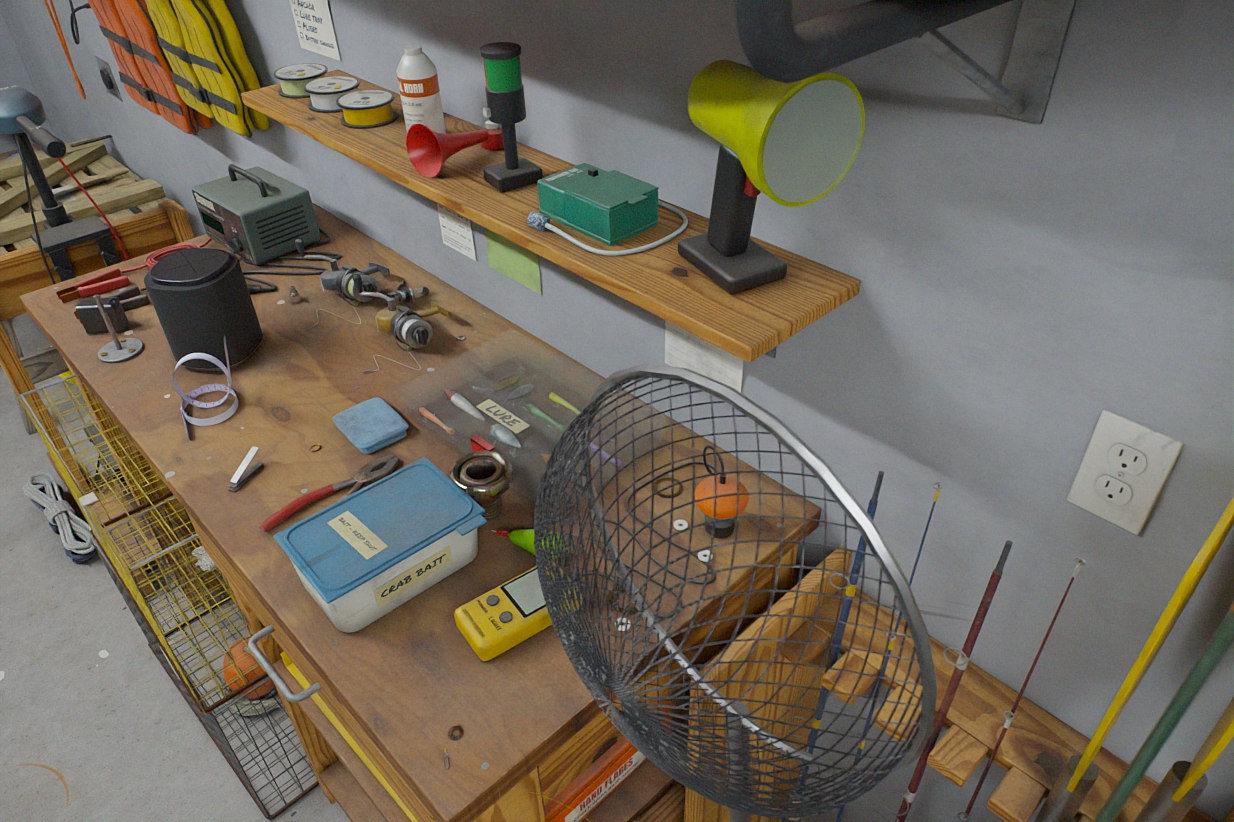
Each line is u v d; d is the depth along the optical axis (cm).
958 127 77.7
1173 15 62.4
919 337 90.8
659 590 102.8
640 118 106.6
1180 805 78.6
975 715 100.0
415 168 117.7
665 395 128.5
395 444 125.2
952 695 96.7
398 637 98.1
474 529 103.8
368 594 96.3
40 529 239.7
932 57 76.6
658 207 107.7
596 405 60.7
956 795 120.1
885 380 96.7
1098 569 87.4
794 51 45.6
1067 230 74.7
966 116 76.7
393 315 145.0
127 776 181.3
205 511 114.9
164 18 181.3
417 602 102.0
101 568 227.8
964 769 94.8
